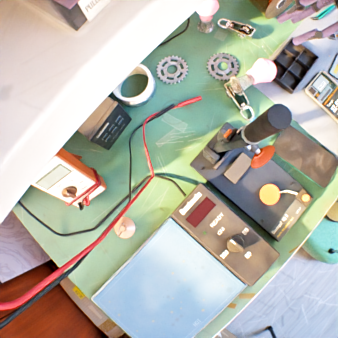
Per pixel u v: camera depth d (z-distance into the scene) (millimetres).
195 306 445
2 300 748
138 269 464
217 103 521
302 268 1146
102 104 431
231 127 498
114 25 119
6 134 116
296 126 501
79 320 984
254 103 515
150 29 133
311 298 1116
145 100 517
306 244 1041
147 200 504
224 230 445
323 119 495
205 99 525
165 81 537
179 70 539
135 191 509
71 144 536
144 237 494
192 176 504
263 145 501
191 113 523
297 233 469
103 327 948
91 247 159
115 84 148
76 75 118
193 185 501
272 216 467
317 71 511
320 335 1077
